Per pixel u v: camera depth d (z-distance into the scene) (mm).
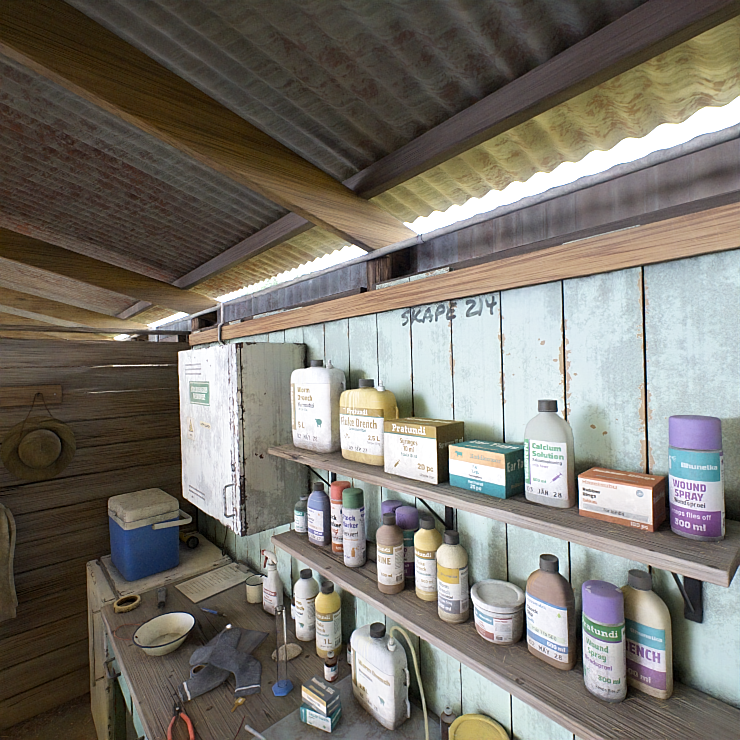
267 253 2066
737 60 800
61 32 803
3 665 2104
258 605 1725
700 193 834
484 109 944
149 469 2561
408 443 979
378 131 1123
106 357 2419
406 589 1061
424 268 1398
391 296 1231
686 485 607
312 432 1328
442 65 908
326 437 1286
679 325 722
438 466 921
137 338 4163
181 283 2623
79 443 2327
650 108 931
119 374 2462
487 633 851
